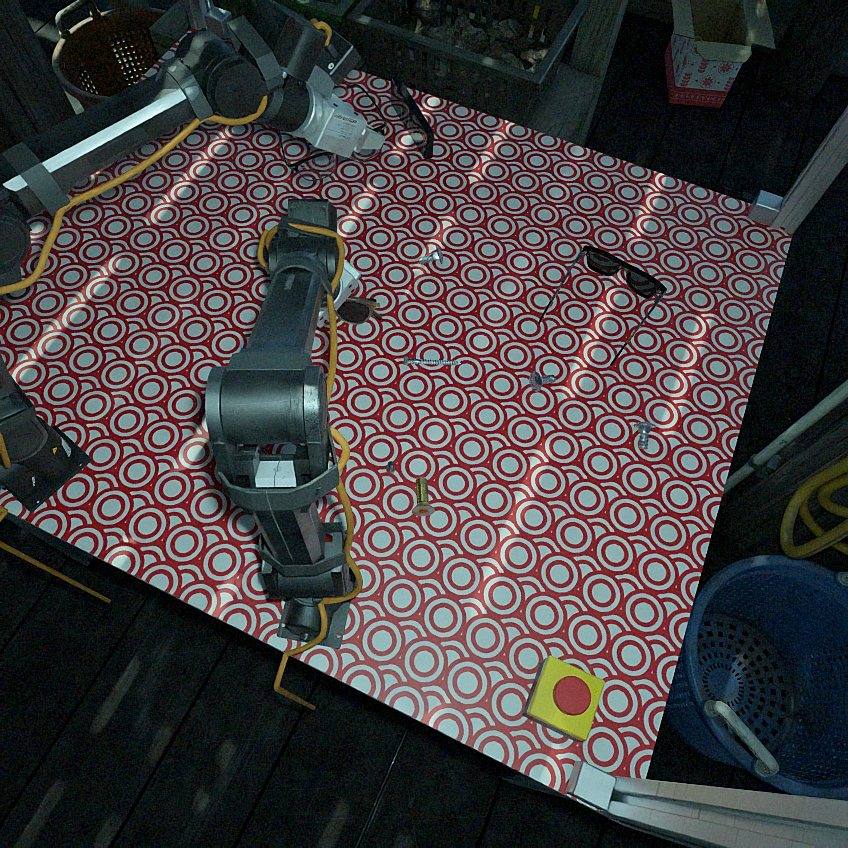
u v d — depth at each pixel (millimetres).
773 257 1120
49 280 1052
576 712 722
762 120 2553
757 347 1038
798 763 1429
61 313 1025
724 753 1371
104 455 923
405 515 898
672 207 1163
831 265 2243
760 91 2628
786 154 2474
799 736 1532
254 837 1465
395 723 1575
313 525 586
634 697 805
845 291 2195
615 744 781
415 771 1532
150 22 2178
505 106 1505
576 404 982
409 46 1483
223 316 1032
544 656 823
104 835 1458
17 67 1585
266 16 687
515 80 1409
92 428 941
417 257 1096
